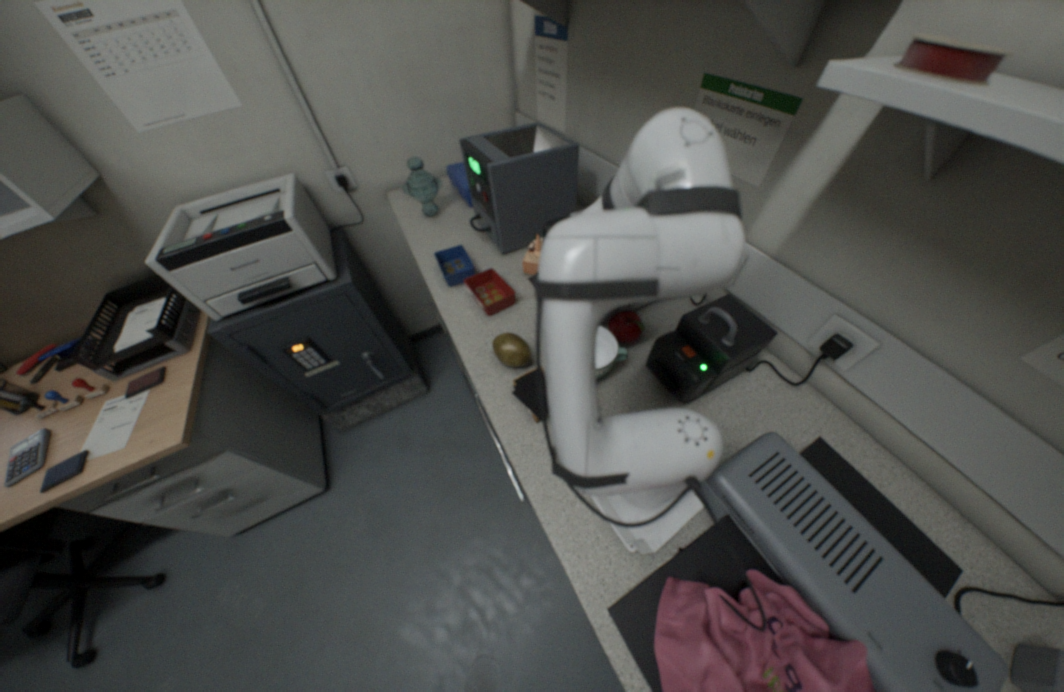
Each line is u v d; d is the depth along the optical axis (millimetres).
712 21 515
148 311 961
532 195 838
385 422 1562
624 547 467
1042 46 256
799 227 540
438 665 996
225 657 990
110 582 1034
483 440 1496
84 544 1161
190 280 787
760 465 443
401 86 1022
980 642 306
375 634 1047
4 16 521
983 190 335
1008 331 360
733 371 598
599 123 877
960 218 362
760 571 403
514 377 664
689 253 225
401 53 960
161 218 924
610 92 792
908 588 343
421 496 1340
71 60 616
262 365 1048
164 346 947
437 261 853
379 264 1440
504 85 1176
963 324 398
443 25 960
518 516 1286
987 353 386
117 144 760
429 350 1847
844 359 544
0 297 804
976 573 421
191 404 824
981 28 284
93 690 903
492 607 1097
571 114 969
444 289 846
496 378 663
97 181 783
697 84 589
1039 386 351
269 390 1234
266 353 1028
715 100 573
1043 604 381
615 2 661
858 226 464
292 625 1056
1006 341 365
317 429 1477
